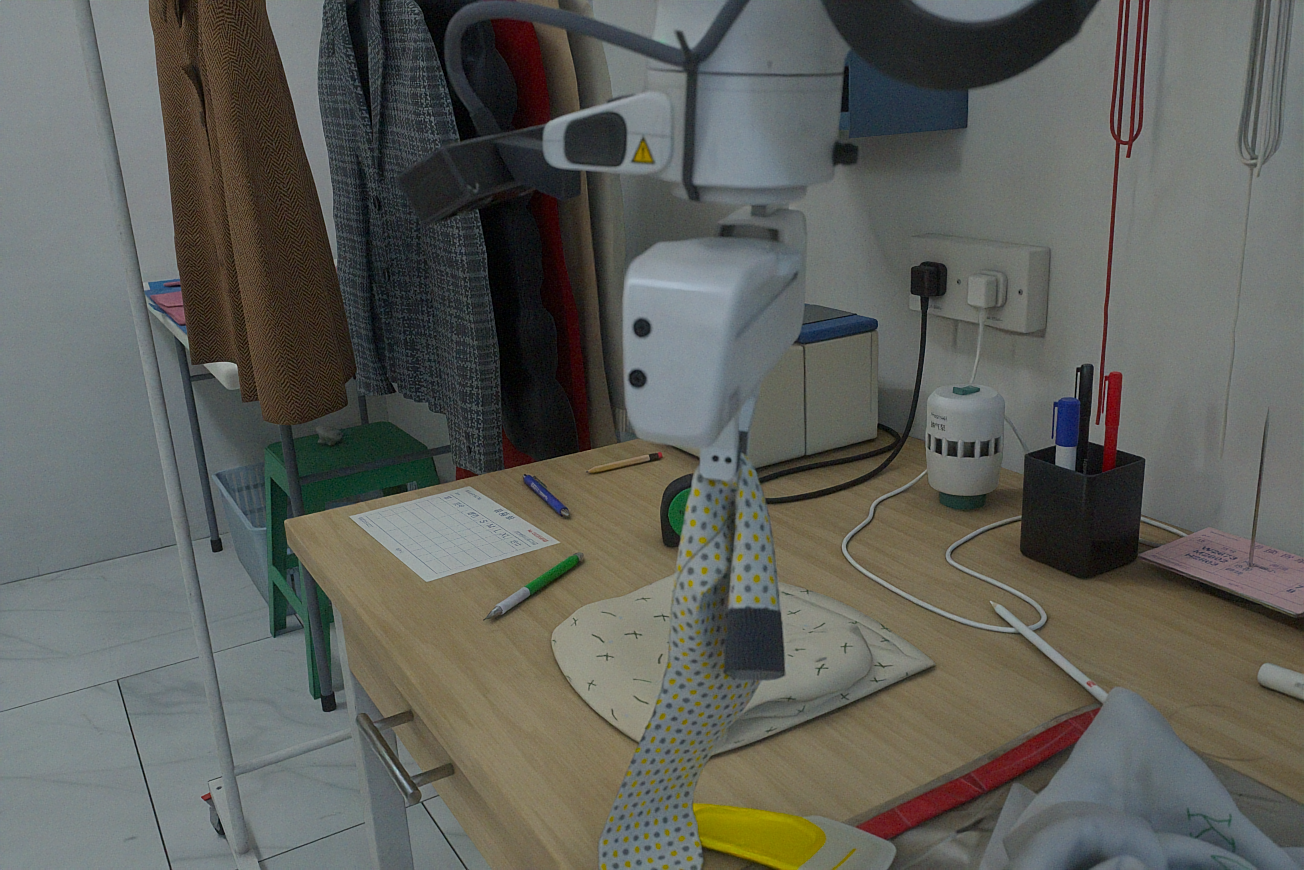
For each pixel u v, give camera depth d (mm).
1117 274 1090
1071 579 965
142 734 2208
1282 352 964
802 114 475
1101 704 774
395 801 1268
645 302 455
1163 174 1027
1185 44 984
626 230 1906
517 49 1454
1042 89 1123
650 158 492
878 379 1424
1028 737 744
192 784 2038
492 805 740
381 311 1699
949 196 1258
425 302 1532
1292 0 872
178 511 1529
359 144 1636
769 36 461
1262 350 979
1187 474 1067
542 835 672
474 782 765
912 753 733
